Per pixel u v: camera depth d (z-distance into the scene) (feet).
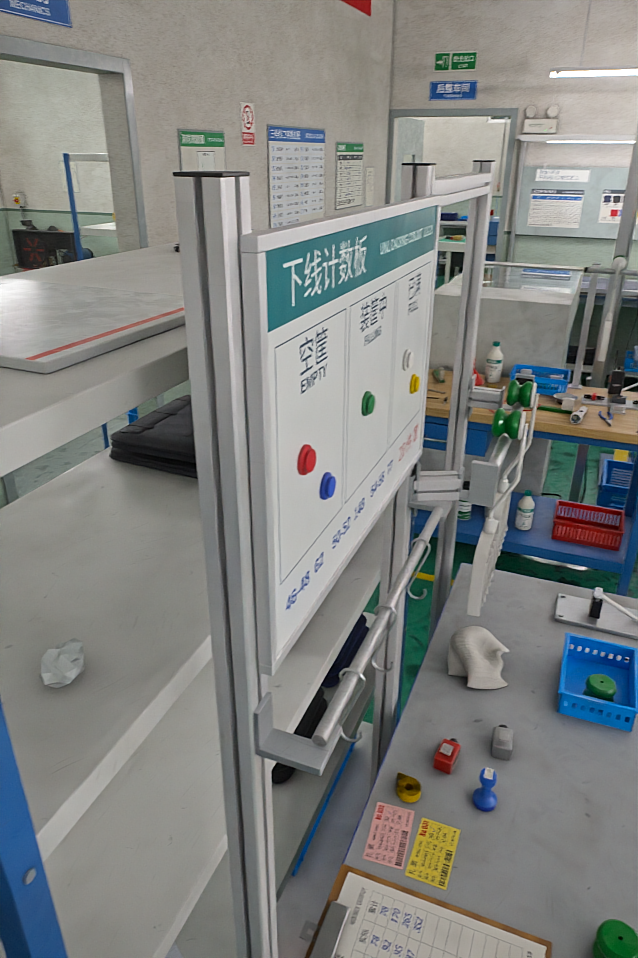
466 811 3.815
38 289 2.896
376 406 2.783
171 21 9.917
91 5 8.444
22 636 2.719
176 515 3.632
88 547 3.332
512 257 19.895
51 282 3.274
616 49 17.045
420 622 9.556
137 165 9.714
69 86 22.879
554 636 5.204
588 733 4.336
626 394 10.263
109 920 2.874
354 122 17.196
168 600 2.945
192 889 2.999
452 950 3.138
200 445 1.813
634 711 4.252
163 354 2.134
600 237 18.754
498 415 4.402
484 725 4.389
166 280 3.350
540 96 18.041
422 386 3.526
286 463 1.992
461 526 10.566
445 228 37.722
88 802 2.136
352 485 2.653
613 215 18.426
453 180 3.587
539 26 17.439
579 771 4.068
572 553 9.878
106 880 3.032
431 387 10.495
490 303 10.701
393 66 19.042
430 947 3.149
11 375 1.923
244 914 2.675
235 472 1.806
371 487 2.921
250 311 1.664
